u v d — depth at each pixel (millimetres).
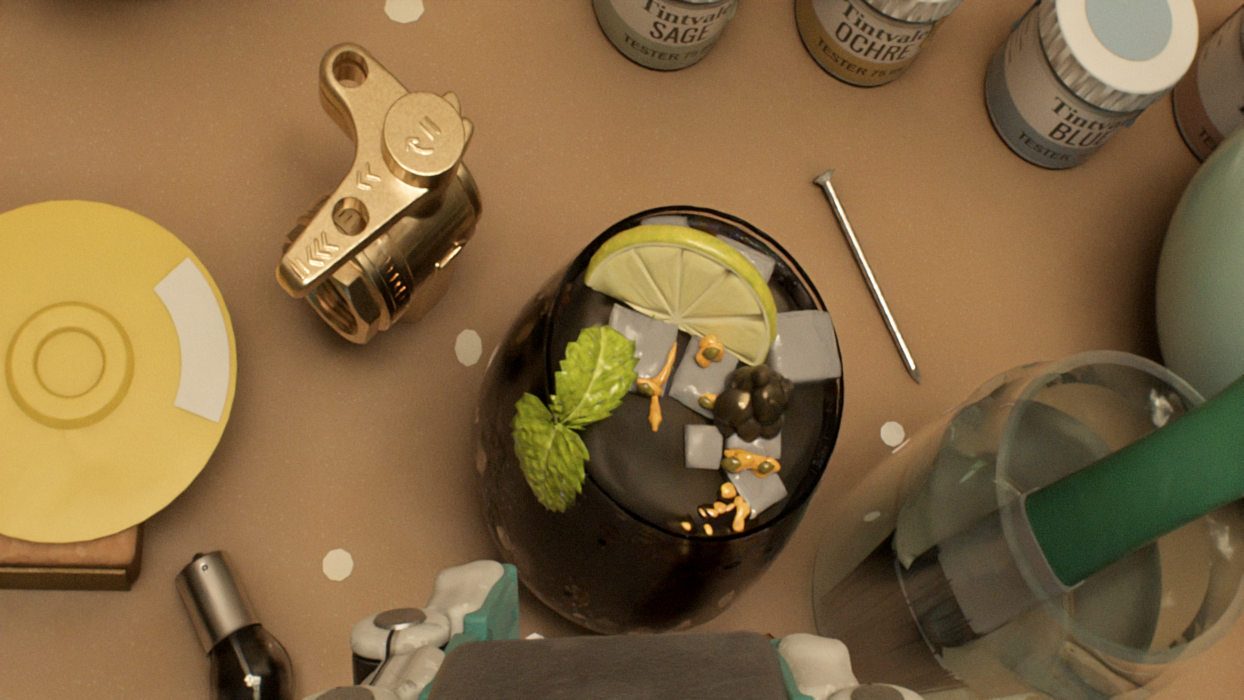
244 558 441
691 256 364
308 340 463
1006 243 530
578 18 517
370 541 450
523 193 494
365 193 397
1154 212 547
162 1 484
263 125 480
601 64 514
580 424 354
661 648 138
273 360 459
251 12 490
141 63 477
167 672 427
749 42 530
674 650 137
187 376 422
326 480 452
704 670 132
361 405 461
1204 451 372
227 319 430
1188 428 375
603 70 513
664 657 135
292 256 388
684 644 138
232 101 480
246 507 445
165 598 433
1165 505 381
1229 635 505
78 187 461
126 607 430
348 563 447
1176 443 377
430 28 503
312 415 457
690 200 507
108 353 417
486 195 490
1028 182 539
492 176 493
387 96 407
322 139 483
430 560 453
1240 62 524
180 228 464
